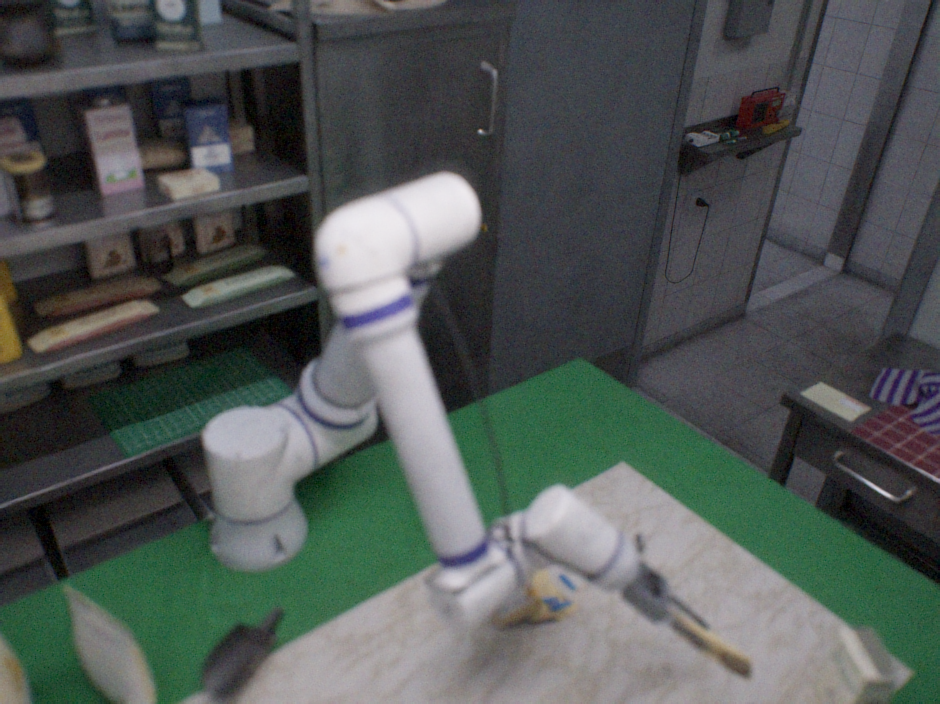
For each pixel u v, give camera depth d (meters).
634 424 2.057
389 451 1.940
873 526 2.741
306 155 1.822
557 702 1.389
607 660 1.463
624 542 1.280
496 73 1.991
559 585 1.606
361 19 1.739
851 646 1.309
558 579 1.619
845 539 1.738
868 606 1.587
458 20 1.884
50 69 1.458
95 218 1.617
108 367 2.144
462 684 1.413
